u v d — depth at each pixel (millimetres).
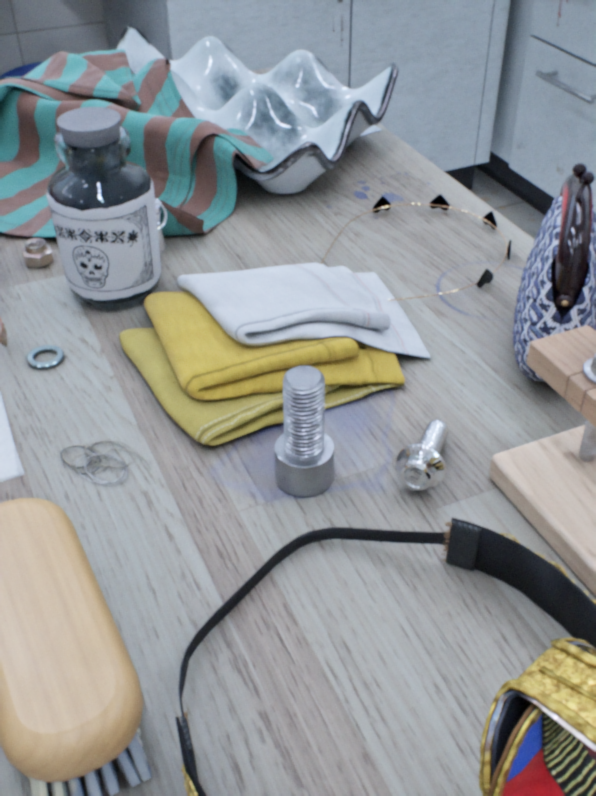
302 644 389
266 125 740
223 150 668
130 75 785
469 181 2496
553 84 2069
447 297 602
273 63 2002
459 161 2366
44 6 2305
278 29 1963
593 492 436
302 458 447
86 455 482
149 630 395
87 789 331
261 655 385
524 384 528
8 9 2276
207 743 354
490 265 634
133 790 339
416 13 2075
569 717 256
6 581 353
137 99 768
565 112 2120
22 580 353
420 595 409
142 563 425
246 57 1969
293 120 750
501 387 526
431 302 597
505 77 2326
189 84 831
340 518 446
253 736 356
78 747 302
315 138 737
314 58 808
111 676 319
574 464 451
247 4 1905
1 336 547
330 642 389
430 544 432
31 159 756
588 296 476
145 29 2031
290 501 455
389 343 542
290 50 2001
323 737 355
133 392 526
